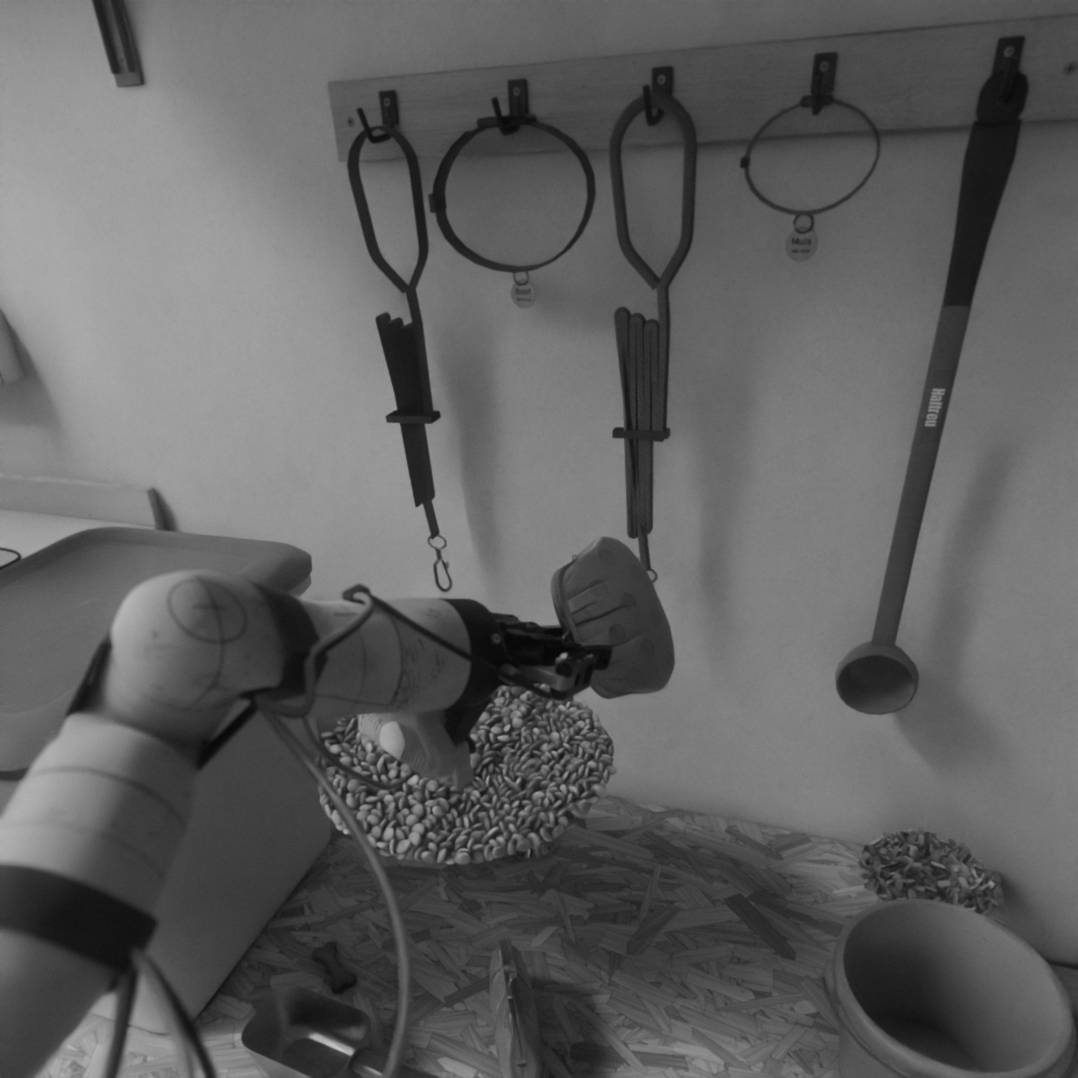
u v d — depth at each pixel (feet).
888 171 2.099
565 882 3.142
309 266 2.765
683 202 2.139
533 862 3.238
